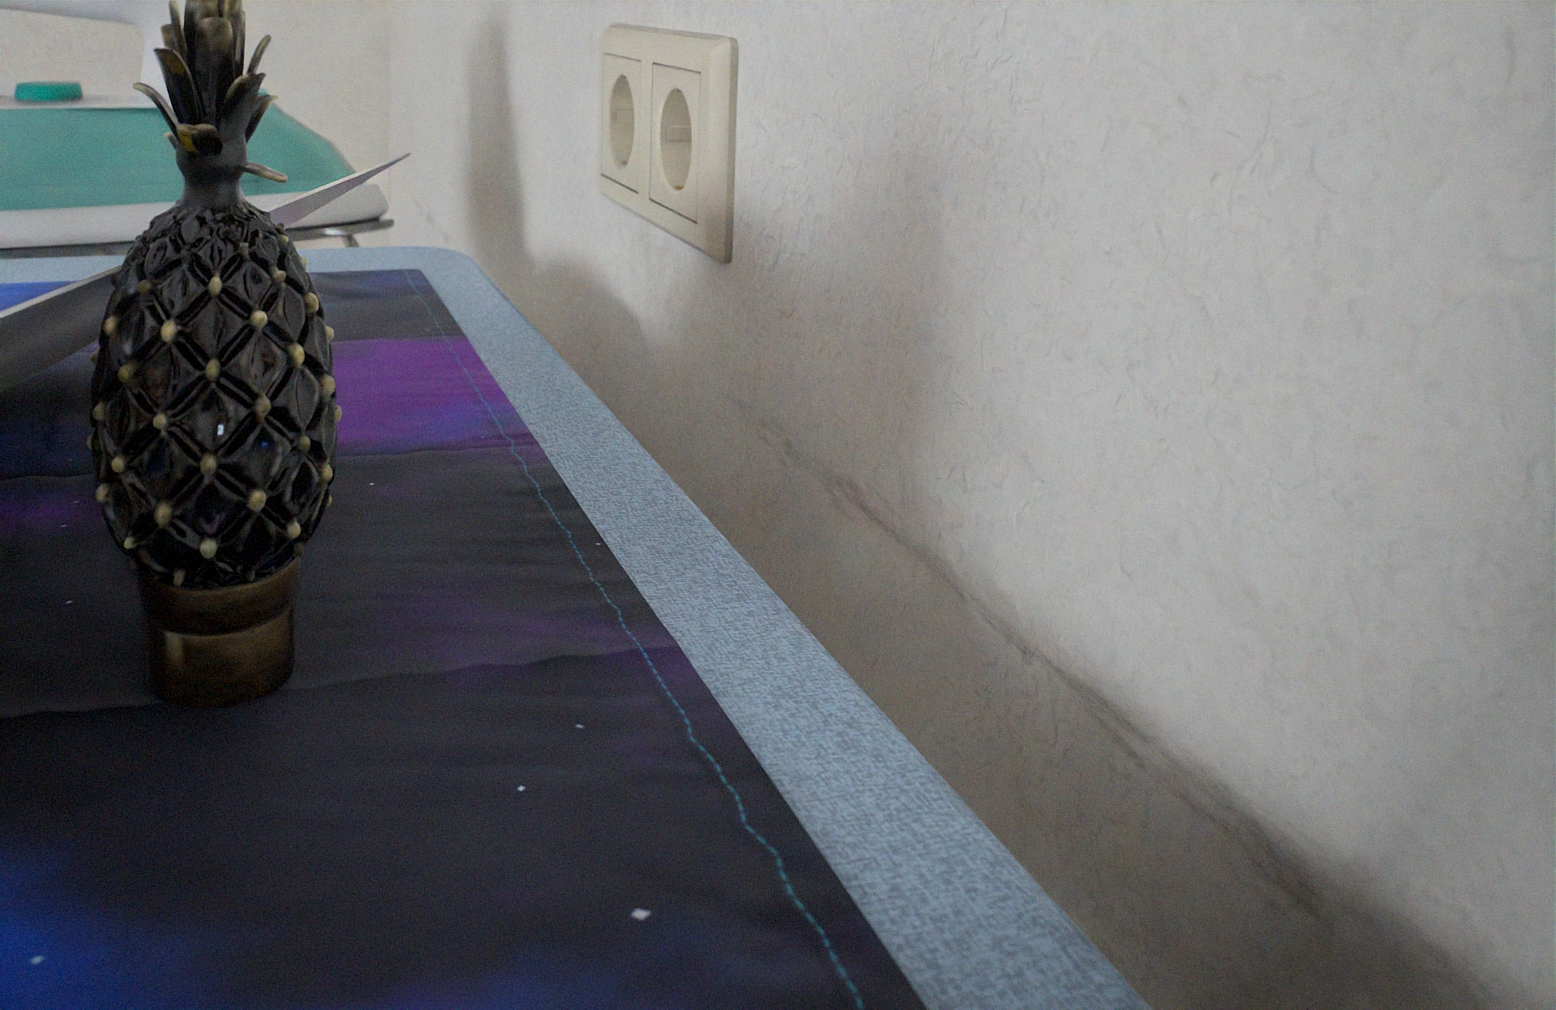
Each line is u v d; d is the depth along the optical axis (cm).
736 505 48.3
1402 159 20.8
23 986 17.4
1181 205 25.6
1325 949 22.5
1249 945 24.2
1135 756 27.2
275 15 141.1
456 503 33.6
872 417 38.0
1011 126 31.1
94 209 66.3
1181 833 25.9
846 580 39.8
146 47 70.3
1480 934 19.7
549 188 75.0
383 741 23.1
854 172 38.8
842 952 18.2
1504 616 19.3
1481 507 19.6
